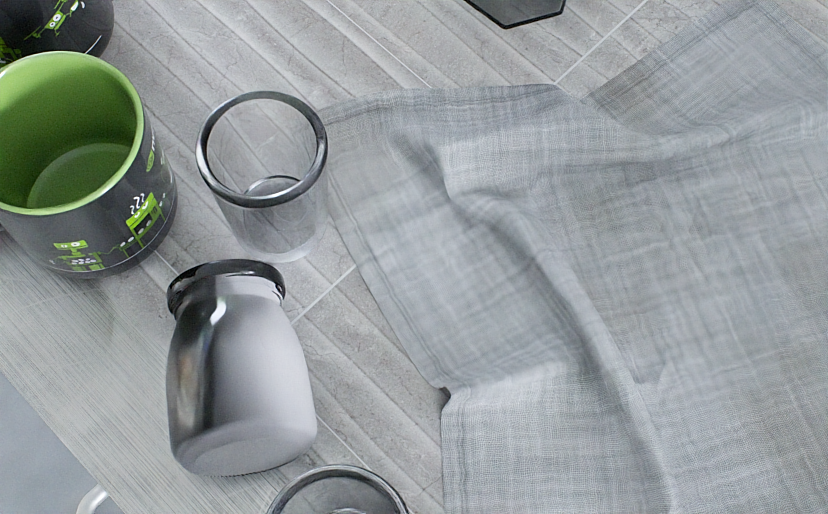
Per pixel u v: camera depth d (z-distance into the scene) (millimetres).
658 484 475
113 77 487
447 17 610
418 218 554
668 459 497
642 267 544
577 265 542
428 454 503
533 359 510
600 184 564
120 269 527
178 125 578
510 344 525
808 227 554
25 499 1382
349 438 506
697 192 562
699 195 562
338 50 600
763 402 514
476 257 545
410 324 529
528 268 539
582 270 541
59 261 507
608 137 541
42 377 517
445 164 544
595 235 551
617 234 552
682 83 592
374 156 569
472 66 596
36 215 455
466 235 550
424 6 614
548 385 510
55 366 520
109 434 506
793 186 565
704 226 554
